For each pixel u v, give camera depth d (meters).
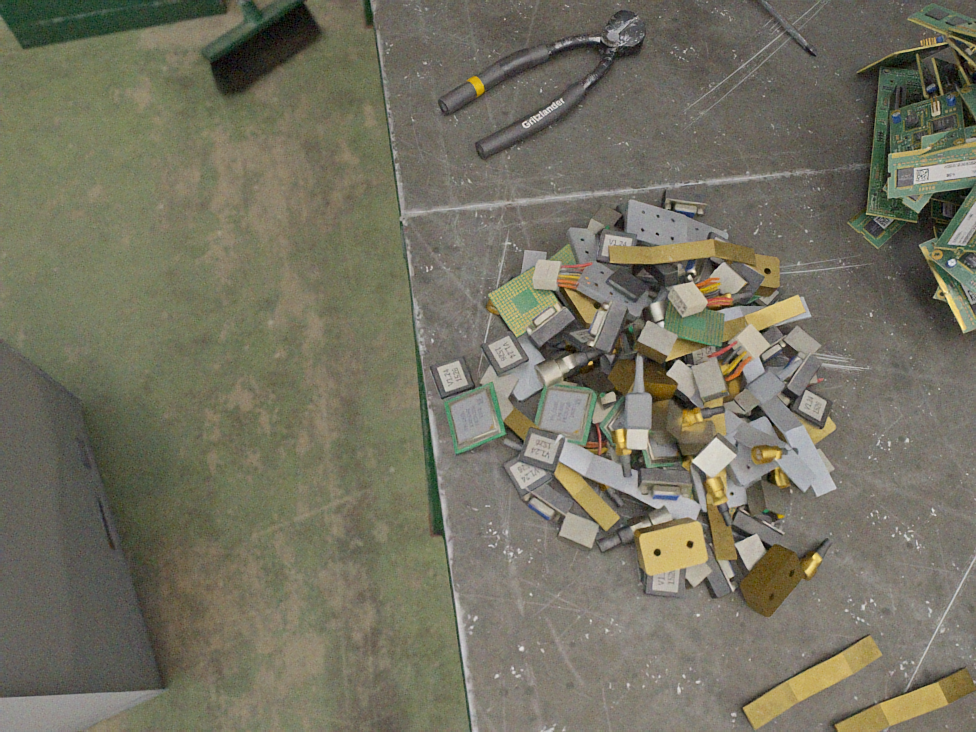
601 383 0.483
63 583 1.015
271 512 1.342
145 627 1.247
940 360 0.539
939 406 0.526
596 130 0.596
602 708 0.442
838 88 0.627
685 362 0.517
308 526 1.337
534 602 0.462
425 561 1.327
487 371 0.501
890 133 0.547
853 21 0.655
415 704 1.242
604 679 0.448
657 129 0.600
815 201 0.583
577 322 0.522
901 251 0.571
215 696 1.228
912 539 0.490
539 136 0.591
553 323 0.499
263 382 1.430
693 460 0.464
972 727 0.450
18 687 0.806
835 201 0.585
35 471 1.074
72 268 1.493
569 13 0.639
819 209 0.581
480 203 0.565
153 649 1.249
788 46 0.640
